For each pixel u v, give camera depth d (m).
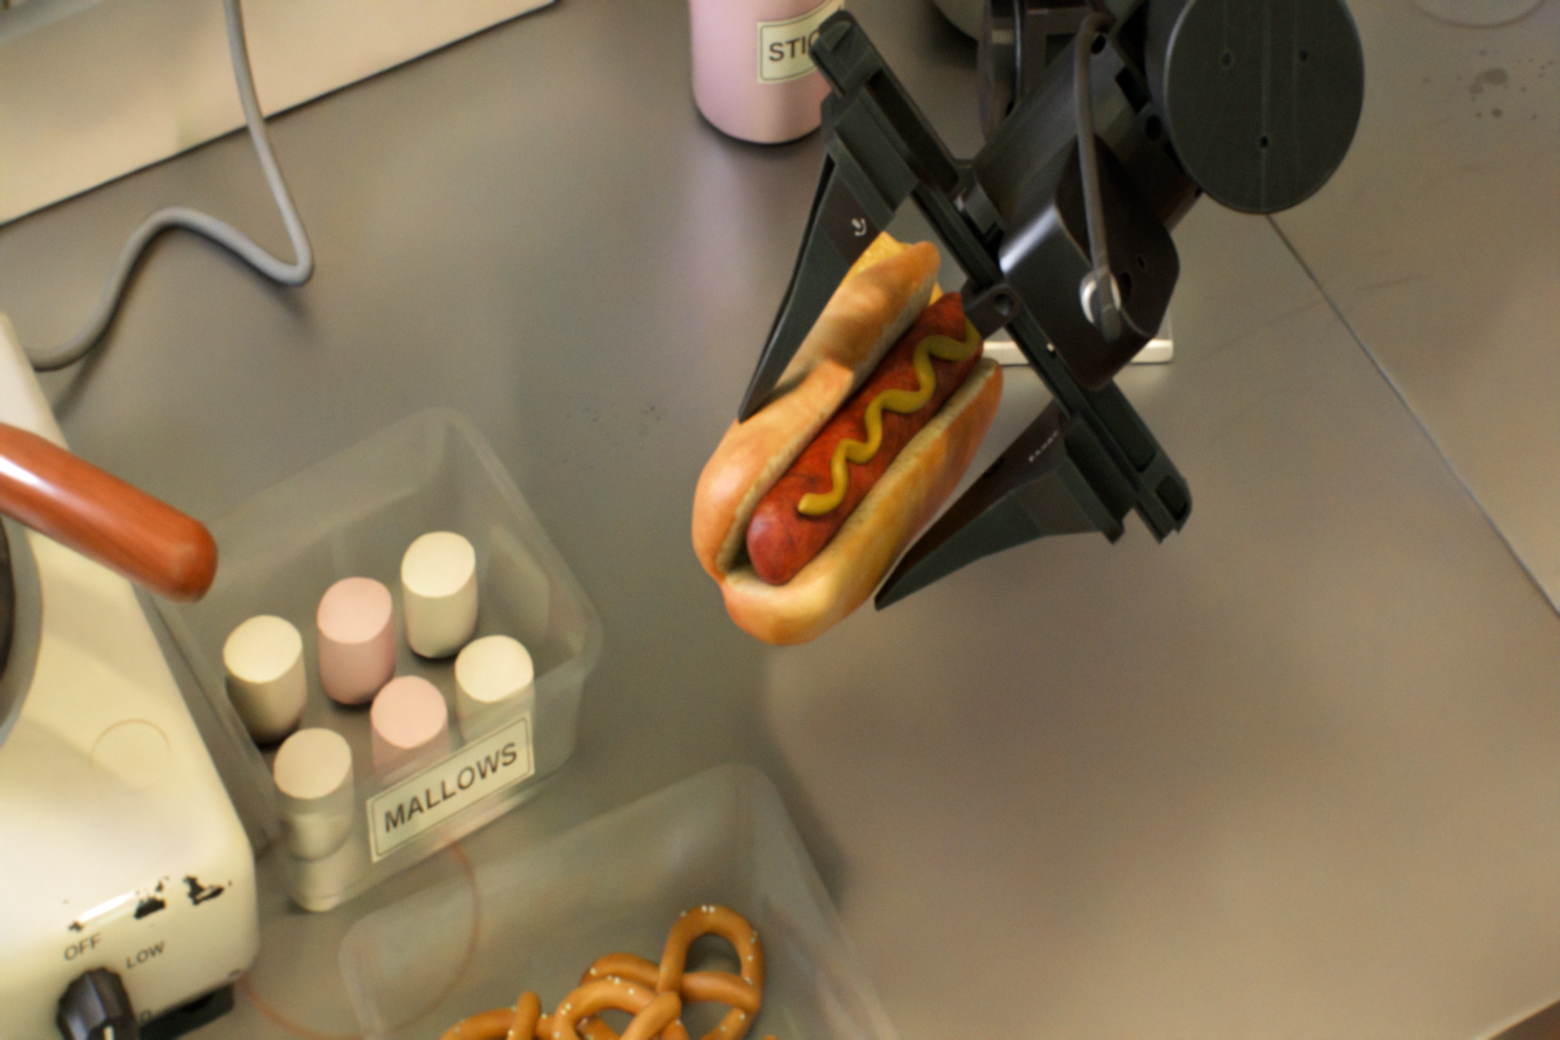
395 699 1.633
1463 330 1.820
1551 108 1.909
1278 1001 1.595
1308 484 1.762
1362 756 1.671
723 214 1.858
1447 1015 1.592
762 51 1.853
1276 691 1.691
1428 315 1.825
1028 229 1.283
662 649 1.700
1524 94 1.915
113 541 1.407
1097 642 1.706
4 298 1.818
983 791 1.657
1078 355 1.290
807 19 1.851
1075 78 1.268
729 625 1.708
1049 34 1.715
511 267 1.835
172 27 1.840
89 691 1.584
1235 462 1.769
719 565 1.377
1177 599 1.721
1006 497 1.381
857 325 1.421
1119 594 1.722
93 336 1.794
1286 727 1.679
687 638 1.704
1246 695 1.690
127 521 1.405
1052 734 1.675
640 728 1.674
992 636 1.707
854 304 1.431
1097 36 1.357
